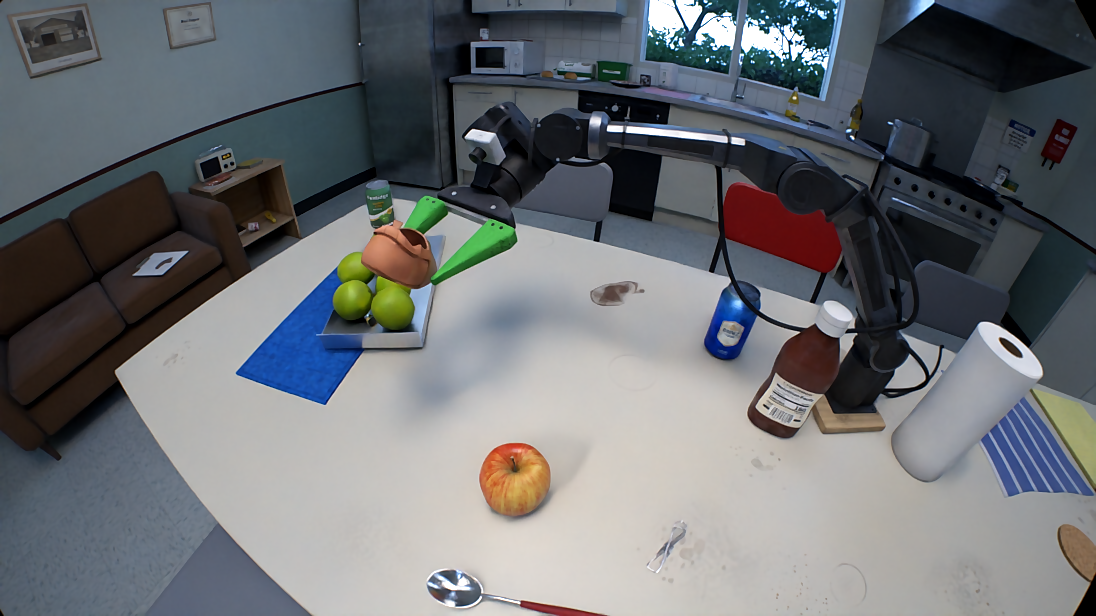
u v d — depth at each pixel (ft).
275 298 2.269
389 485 1.361
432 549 1.177
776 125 6.309
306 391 1.676
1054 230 4.757
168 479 3.270
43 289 3.305
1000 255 5.018
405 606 1.005
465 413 1.665
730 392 1.781
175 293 4.453
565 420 1.655
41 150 3.173
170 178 5.615
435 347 1.986
